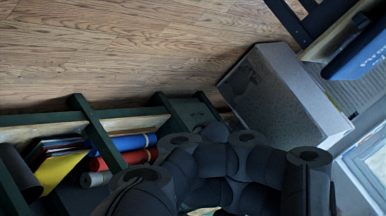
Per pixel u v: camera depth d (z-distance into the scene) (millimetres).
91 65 3180
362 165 5107
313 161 219
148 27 3201
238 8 3683
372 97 4796
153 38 3343
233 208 251
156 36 3344
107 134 3284
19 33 2565
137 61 3467
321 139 4117
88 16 2768
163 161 224
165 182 205
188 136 246
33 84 2991
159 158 235
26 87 2975
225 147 237
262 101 4359
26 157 3058
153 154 3850
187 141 241
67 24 2722
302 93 4275
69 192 3756
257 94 4377
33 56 2778
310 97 4311
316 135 4136
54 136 3102
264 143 236
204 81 4413
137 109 3720
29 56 2758
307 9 2883
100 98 3592
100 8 2772
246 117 4458
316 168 215
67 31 2770
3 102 2967
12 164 2783
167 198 195
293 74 4390
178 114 4044
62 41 2816
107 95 3615
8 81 2832
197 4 3314
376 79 4775
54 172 3175
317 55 2414
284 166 223
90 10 2737
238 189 247
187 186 224
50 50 2820
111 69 3357
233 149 236
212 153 235
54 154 2992
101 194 3959
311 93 4365
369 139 5062
